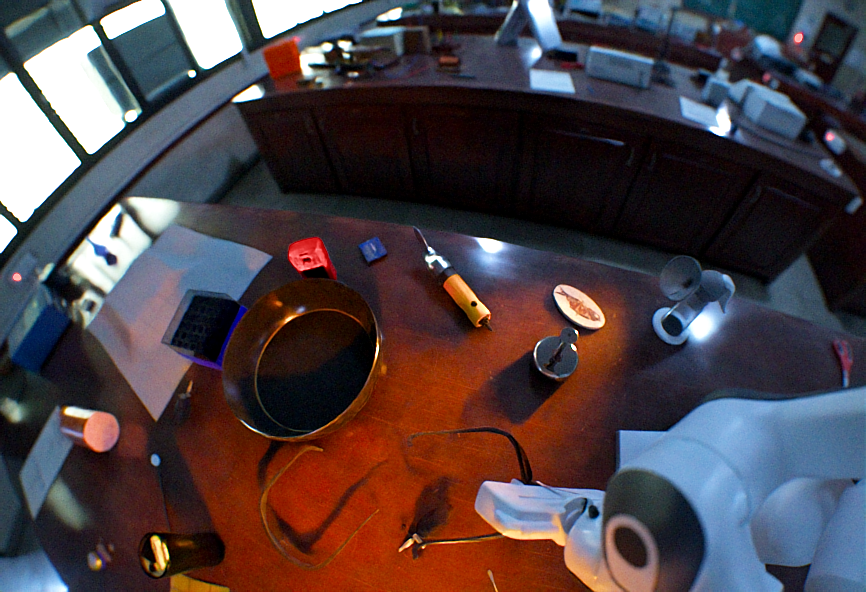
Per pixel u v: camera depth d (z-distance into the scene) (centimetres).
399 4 433.1
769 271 146.7
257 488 48.7
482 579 39.1
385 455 51.4
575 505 29.0
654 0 478.3
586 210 172.3
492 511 28.6
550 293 66.3
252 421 51.0
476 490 47.0
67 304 83.0
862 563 7.6
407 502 46.8
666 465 15.6
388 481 48.9
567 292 64.9
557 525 26.0
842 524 11.2
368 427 54.3
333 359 61.8
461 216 209.3
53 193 118.3
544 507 27.6
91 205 146.8
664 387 52.3
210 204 100.3
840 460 10.0
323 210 227.7
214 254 84.1
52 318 69.3
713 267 169.7
